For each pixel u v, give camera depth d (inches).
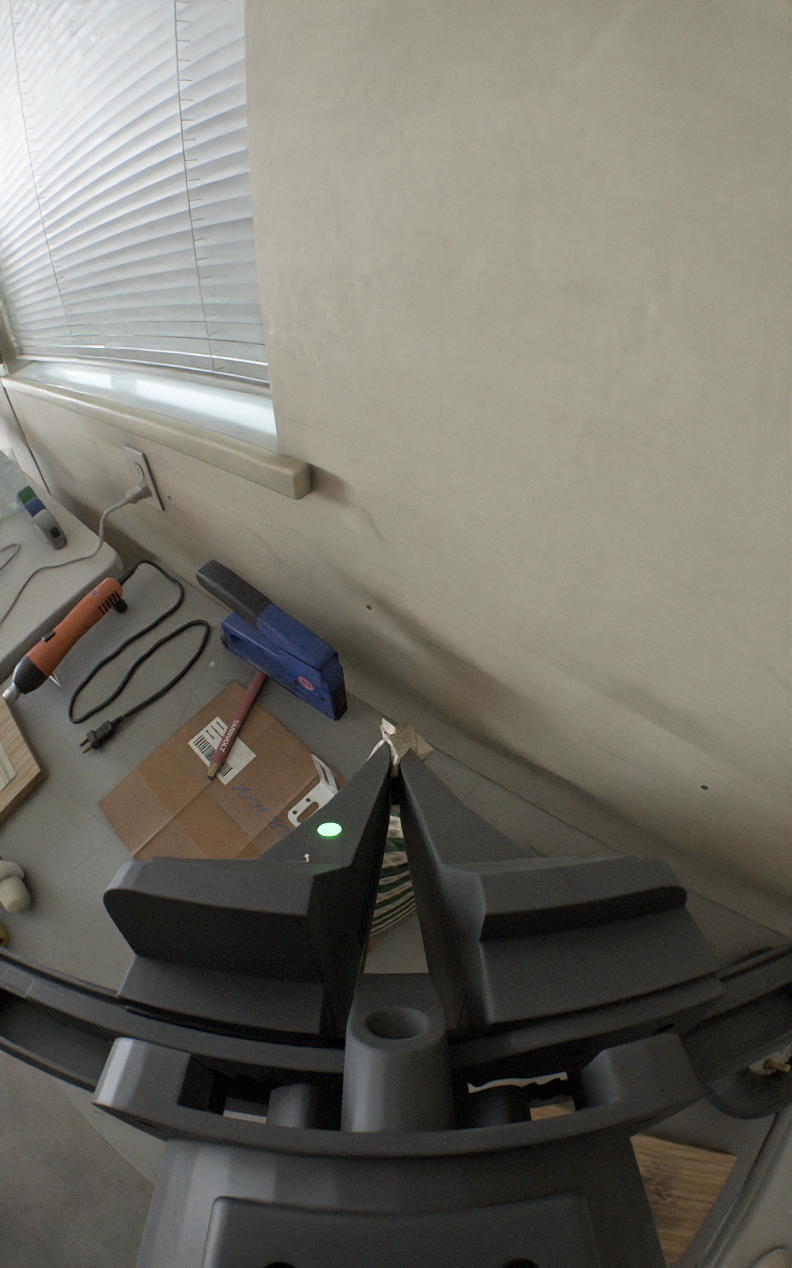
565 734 16.88
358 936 2.87
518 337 8.09
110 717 19.21
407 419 11.38
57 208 12.87
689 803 14.85
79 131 8.51
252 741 18.95
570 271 6.42
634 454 8.42
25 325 24.65
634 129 3.66
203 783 17.52
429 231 7.16
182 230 11.75
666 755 14.01
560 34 2.68
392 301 8.96
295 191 7.55
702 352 6.06
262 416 17.50
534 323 7.66
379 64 4.24
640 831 18.37
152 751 18.35
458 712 20.73
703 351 6.03
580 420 8.66
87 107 7.36
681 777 14.22
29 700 19.25
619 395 7.73
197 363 17.07
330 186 7.14
